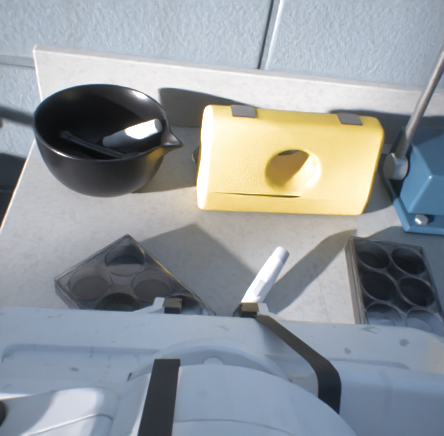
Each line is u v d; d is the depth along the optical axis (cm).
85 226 49.1
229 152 48.9
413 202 55.3
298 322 20.5
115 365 16.1
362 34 58.6
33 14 54.2
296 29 57.6
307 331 19.6
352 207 54.4
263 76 59.4
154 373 9.8
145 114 54.7
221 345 14.5
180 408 8.9
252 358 14.5
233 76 59.0
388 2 56.0
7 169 70.4
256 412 8.9
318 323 20.6
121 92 54.3
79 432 8.5
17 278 43.5
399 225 56.8
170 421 8.2
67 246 46.9
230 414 8.7
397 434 14.1
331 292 48.0
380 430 14.1
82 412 9.2
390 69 62.5
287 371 16.6
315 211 54.3
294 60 60.5
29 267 44.5
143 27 56.0
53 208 50.1
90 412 9.1
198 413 8.7
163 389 9.2
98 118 56.1
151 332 18.4
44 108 49.7
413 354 18.2
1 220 78.0
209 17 55.7
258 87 60.4
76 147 51.9
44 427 9.1
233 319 20.3
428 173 52.7
